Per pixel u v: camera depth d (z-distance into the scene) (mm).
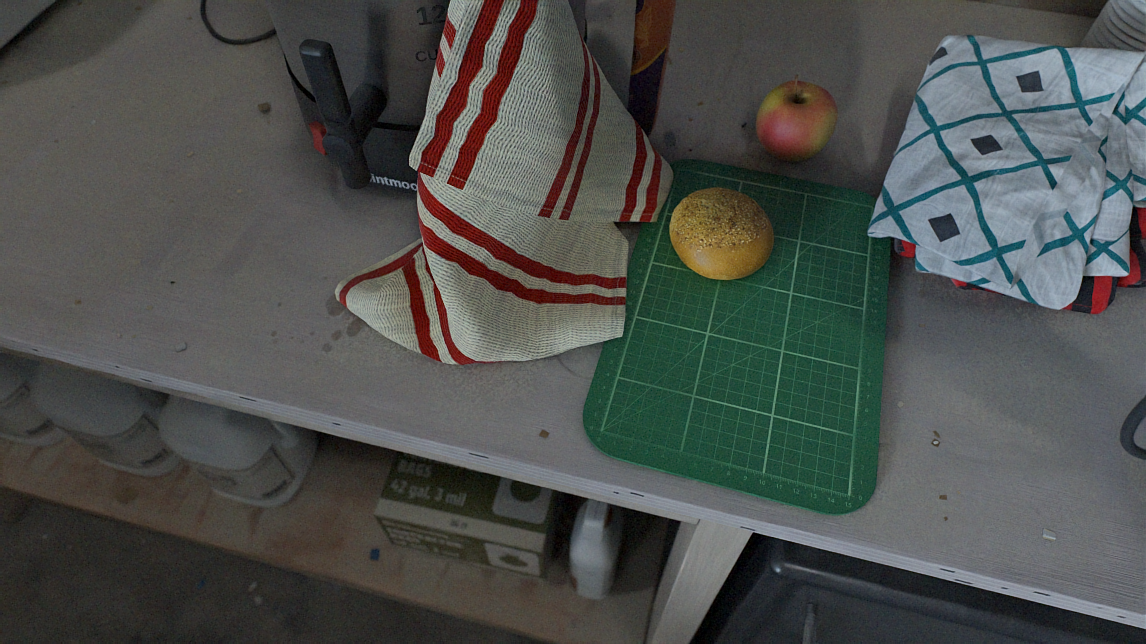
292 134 623
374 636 1254
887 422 468
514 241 483
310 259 545
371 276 522
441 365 493
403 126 628
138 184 590
